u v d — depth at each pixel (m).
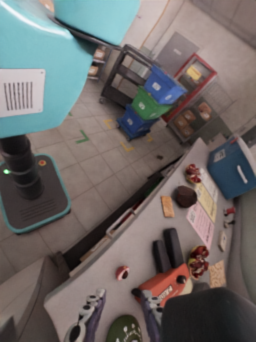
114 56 2.198
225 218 0.610
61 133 1.380
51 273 0.472
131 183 1.546
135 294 0.192
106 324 0.151
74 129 1.511
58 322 0.129
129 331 0.141
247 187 0.608
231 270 0.382
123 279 0.222
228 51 1.821
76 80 0.243
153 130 2.619
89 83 2.309
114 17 0.137
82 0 0.113
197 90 2.433
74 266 0.648
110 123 1.954
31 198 0.716
